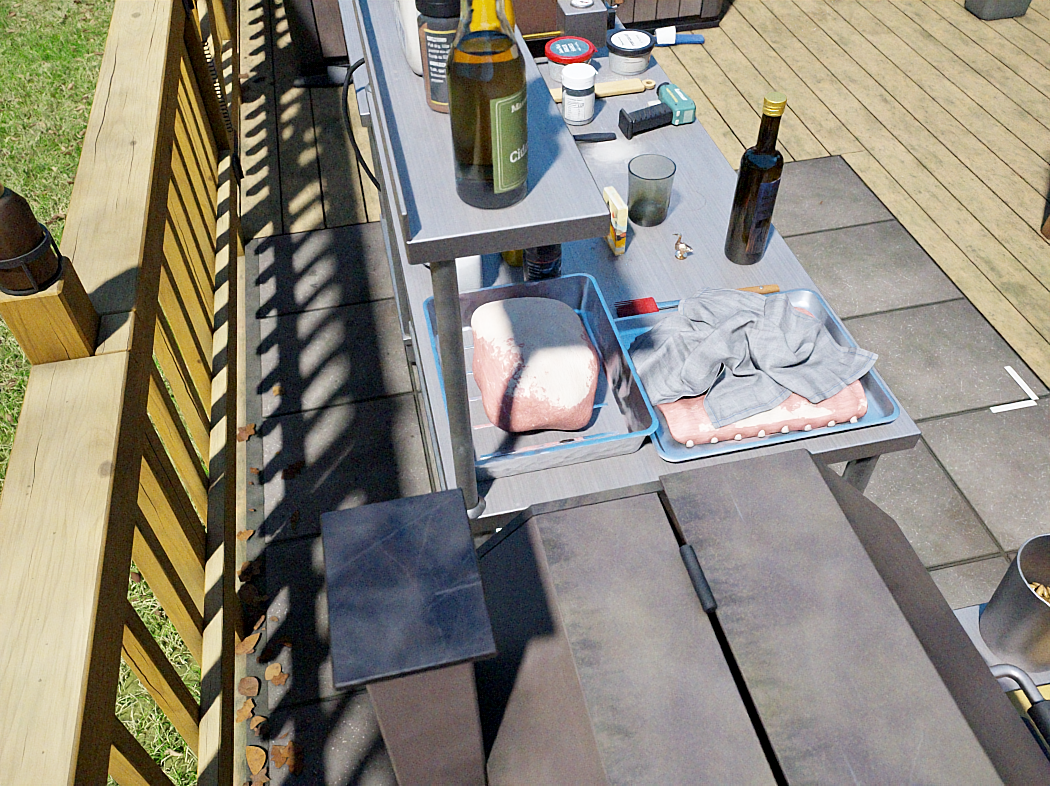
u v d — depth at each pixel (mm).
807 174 3212
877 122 3452
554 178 831
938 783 604
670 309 1348
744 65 3801
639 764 620
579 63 1698
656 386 1218
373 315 2712
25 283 1197
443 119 910
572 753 644
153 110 1796
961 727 630
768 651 671
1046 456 2286
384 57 1008
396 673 520
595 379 1145
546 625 709
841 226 2990
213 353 2147
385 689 561
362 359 2577
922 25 4030
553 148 868
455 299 838
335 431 2384
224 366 2114
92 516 1096
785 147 3343
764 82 3694
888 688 650
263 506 2220
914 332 2619
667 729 637
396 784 1740
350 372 2540
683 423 1152
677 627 693
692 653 678
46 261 1205
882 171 3213
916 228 2971
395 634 536
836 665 663
